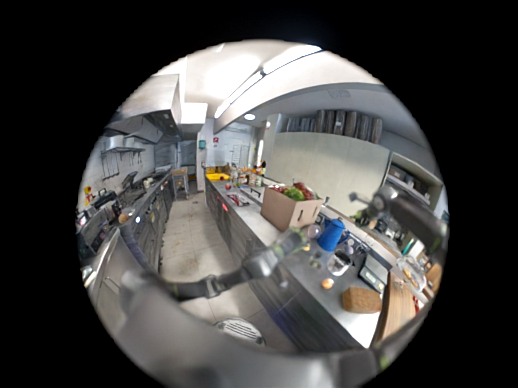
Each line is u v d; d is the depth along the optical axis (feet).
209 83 2.165
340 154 4.053
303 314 1.577
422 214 0.237
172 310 0.301
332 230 1.931
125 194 2.581
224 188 4.447
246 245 2.620
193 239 5.618
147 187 3.785
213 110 5.642
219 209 4.839
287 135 6.232
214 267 4.511
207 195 7.292
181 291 0.762
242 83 2.546
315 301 1.237
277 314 2.410
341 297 1.223
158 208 4.383
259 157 12.693
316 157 5.220
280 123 6.596
